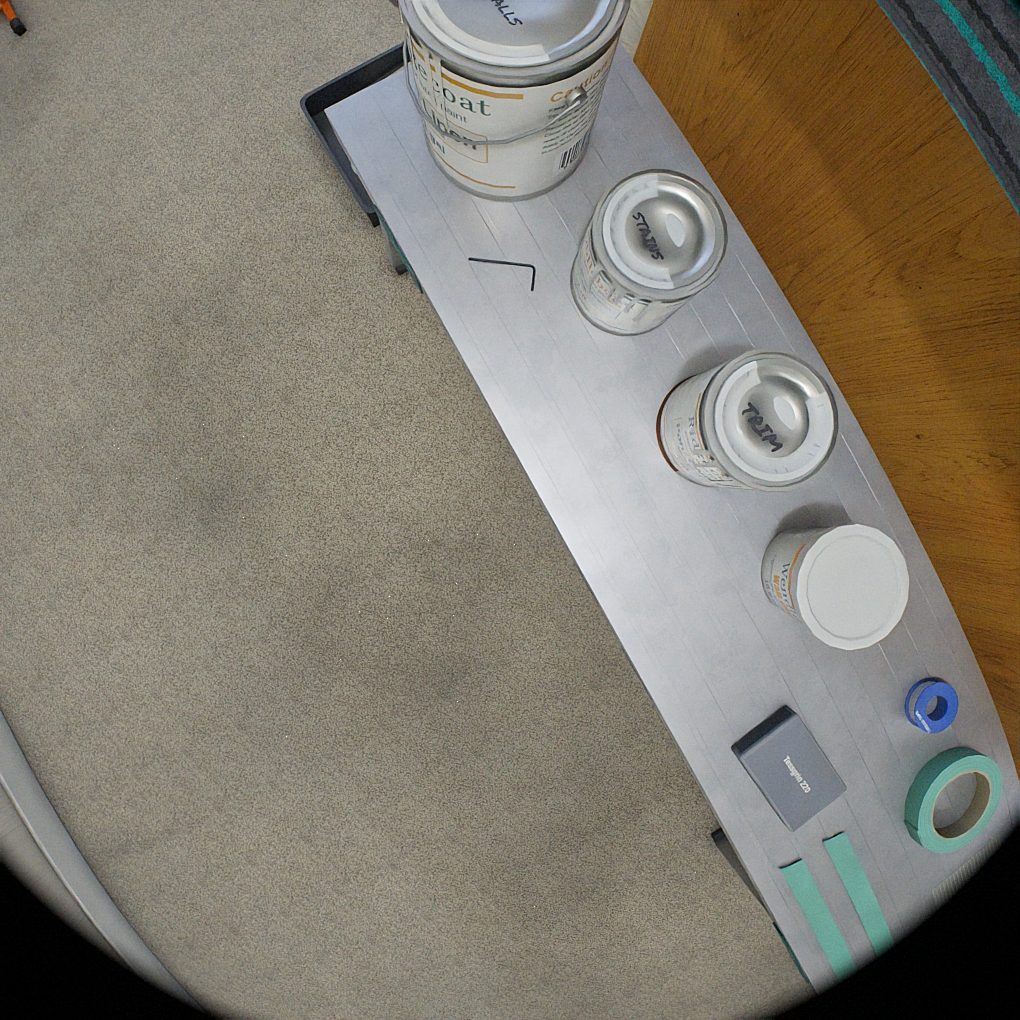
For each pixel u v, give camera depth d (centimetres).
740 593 52.8
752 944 95.1
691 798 98.1
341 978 94.2
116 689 99.4
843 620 44.6
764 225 75.0
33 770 97.5
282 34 111.8
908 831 50.4
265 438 104.0
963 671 52.0
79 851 95.6
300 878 96.3
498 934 95.5
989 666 71.5
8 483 102.8
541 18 38.2
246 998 93.2
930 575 53.0
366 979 94.3
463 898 96.2
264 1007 93.1
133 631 100.4
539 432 54.2
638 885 96.5
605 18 37.9
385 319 106.1
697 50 68.0
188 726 98.9
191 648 100.3
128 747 98.3
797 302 76.9
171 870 96.0
